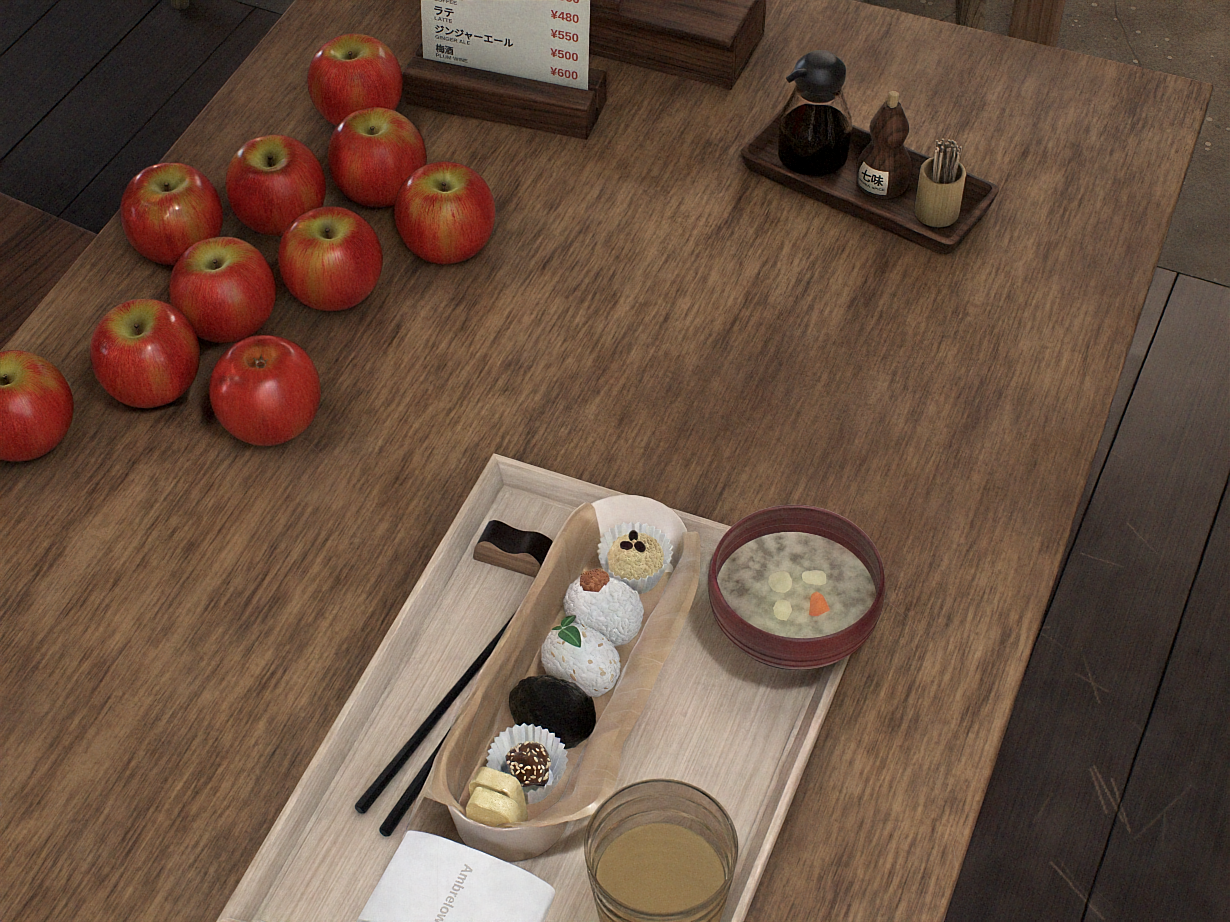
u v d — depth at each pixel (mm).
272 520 1386
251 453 1427
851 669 1299
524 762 1204
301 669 1303
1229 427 2304
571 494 1382
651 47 1694
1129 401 2334
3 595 1344
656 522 1334
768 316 1515
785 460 1419
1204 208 2552
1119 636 2110
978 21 2355
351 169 1554
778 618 1268
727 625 1247
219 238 1479
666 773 1241
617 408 1453
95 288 1540
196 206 1514
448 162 1534
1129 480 2253
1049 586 1344
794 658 1235
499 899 1114
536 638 1288
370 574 1354
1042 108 1675
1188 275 2473
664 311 1519
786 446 1428
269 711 1281
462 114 1673
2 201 2003
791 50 1730
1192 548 2187
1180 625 2119
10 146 2650
